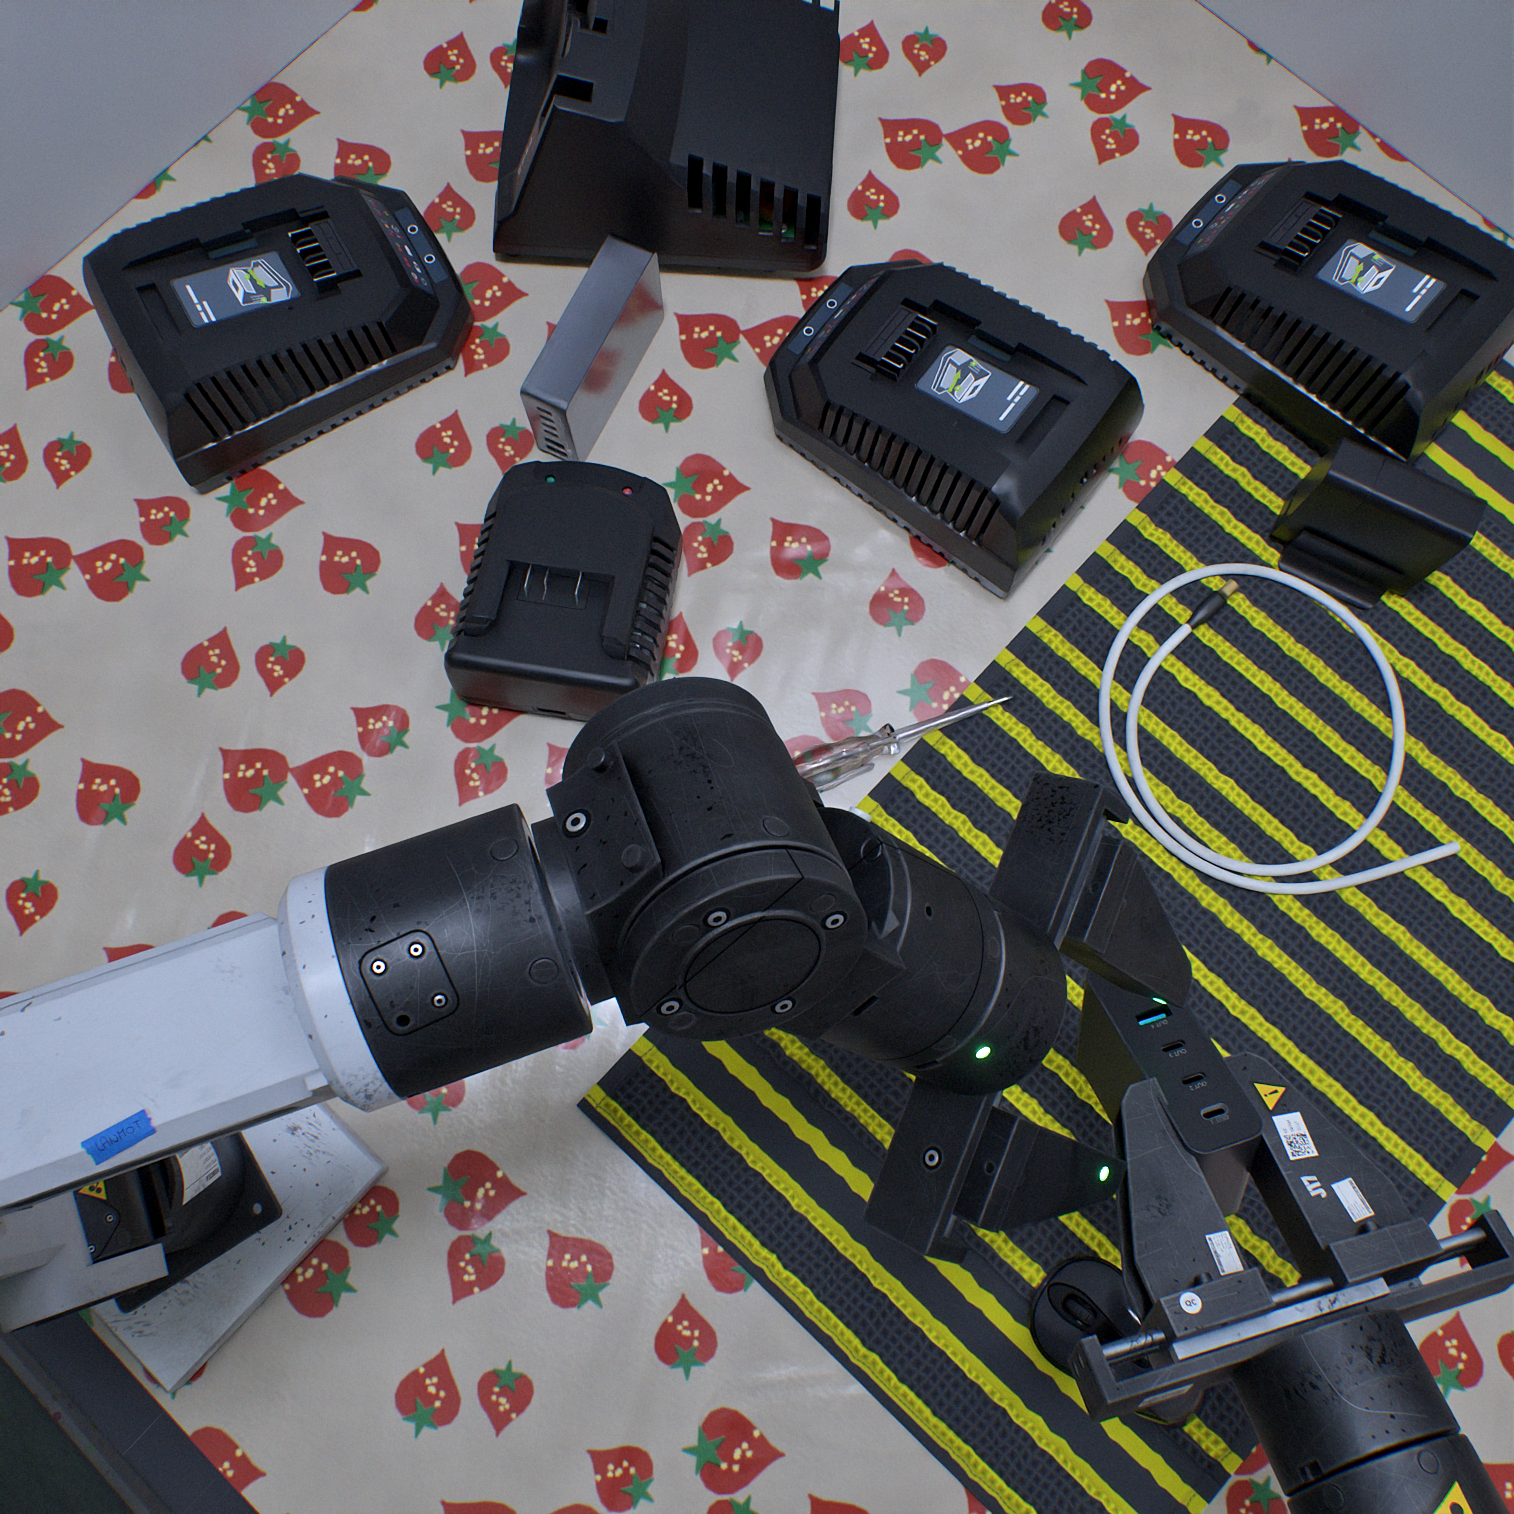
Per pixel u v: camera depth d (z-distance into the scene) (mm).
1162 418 839
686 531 823
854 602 813
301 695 800
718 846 312
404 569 817
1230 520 822
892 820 782
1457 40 792
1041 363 765
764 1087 750
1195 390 843
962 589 815
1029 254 863
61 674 803
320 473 831
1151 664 796
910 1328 723
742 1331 725
